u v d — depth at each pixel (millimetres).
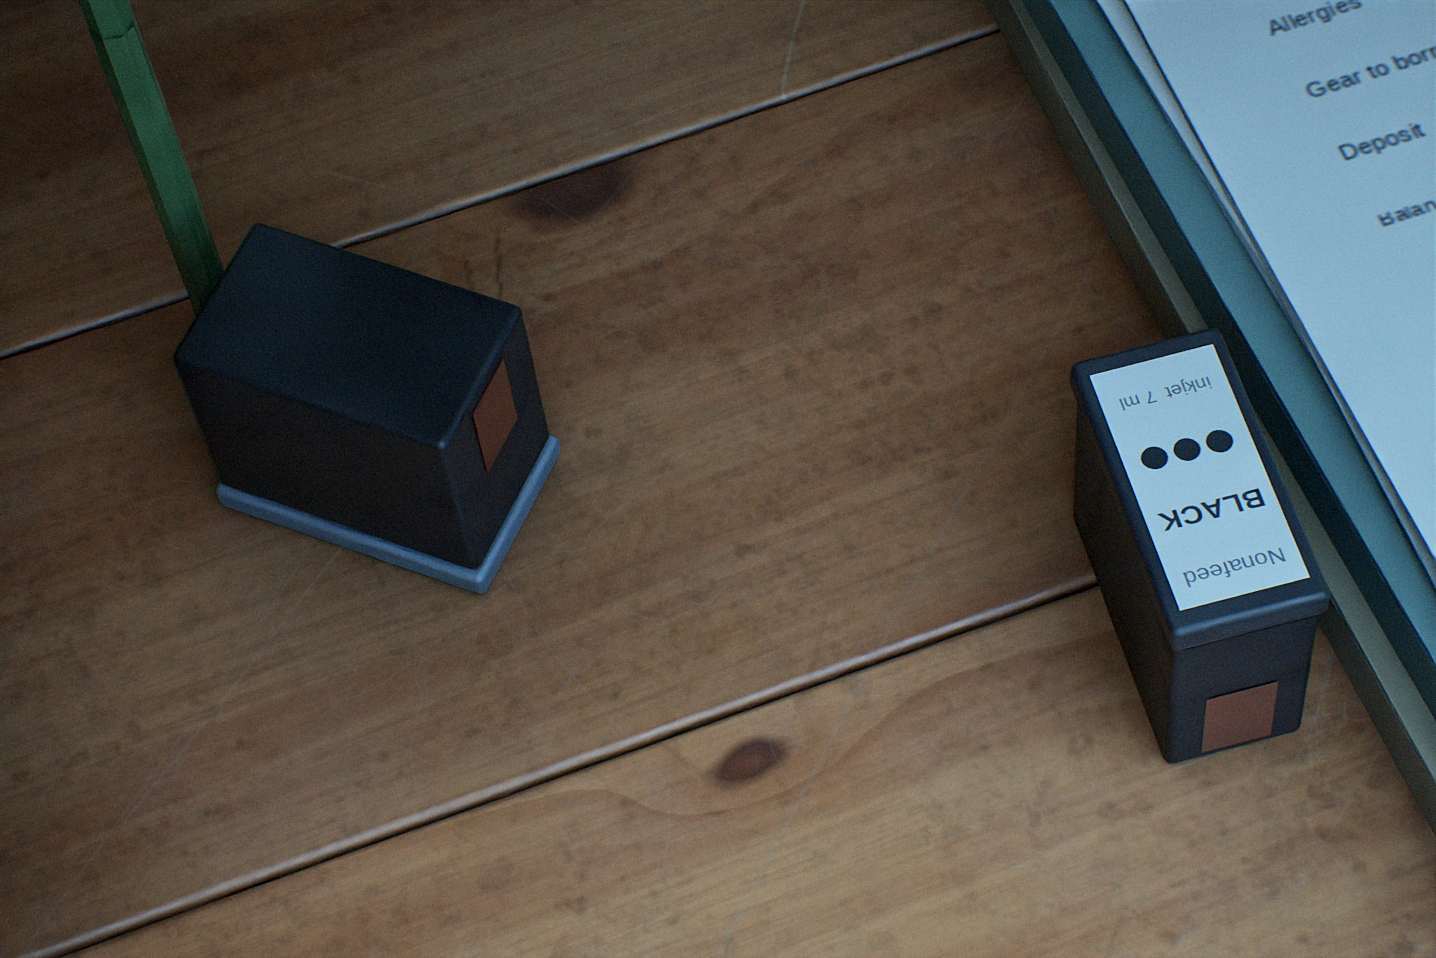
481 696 546
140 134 532
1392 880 515
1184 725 518
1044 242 590
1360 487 524
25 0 640
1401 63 567
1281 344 541
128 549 568
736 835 528
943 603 549
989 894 519
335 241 603
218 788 540
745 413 574
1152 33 575
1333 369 531
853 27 621
